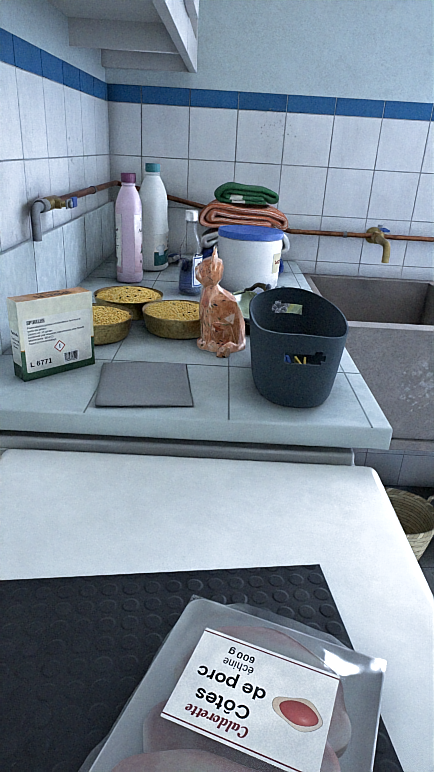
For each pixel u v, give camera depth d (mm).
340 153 1703
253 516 629
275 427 742
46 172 1125
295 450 774
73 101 1291
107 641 458
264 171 1727
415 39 1581
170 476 695
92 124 1481
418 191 1748
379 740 393
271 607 502
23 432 777
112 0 1062
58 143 1194
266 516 630
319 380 753
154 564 548
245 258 1352
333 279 1821
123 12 1156
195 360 938
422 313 1856
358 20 1563
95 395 788
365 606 513
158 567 545
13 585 509
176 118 1666
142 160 1717
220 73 1621
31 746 376
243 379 872
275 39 1584
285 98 1641
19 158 976
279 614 495
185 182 1743
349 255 1834
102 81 1568
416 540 1688
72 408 746
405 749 391
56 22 1158
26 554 551
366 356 1348
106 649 451
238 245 1343
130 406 761
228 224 1537
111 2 1078
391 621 498
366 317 1870
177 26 1000
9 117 922
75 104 1309
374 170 1725
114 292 1143
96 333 958
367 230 1795
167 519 615
